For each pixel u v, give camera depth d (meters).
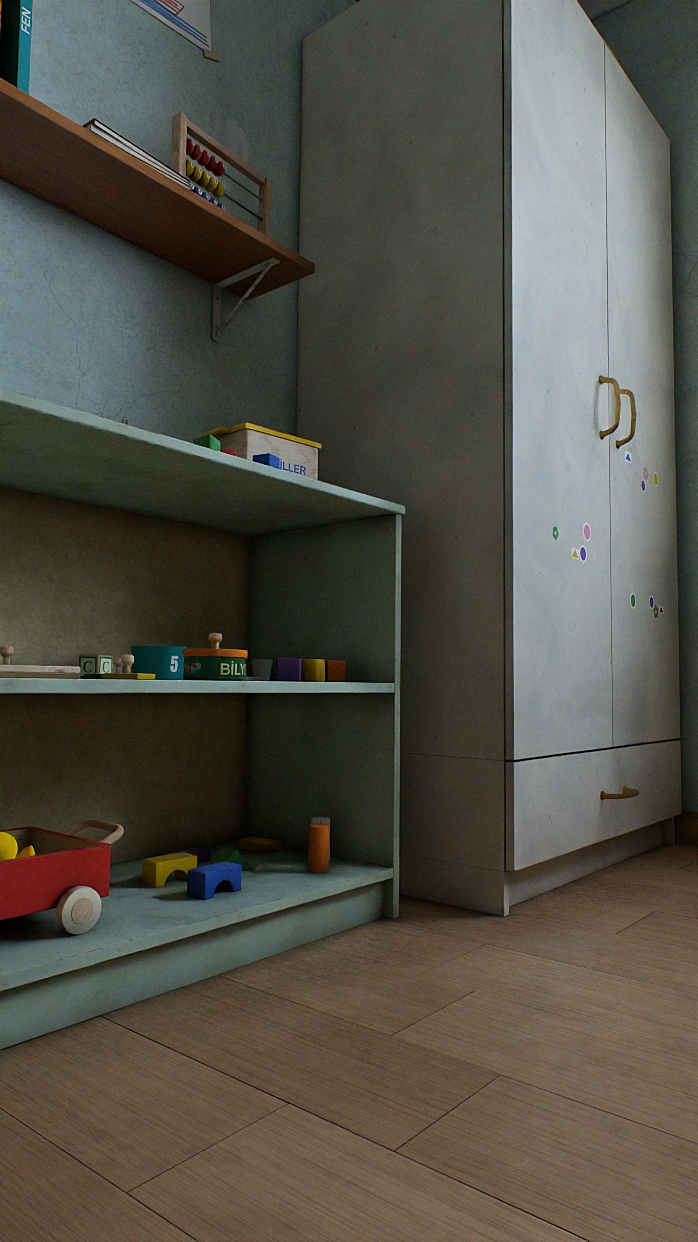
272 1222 0.640
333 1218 0.646
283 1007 1.064
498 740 1.523
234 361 1.771
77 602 1.442
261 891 1.297
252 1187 0.684
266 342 1.848
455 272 1.651
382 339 1.761
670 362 2.259
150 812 1.543
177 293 1.658
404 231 1.741
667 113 2.369
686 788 2.218
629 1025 1.020
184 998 1.090
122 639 1.510
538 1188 0.687
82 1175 0.698
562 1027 1.012
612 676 1.867
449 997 1.104
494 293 1.589
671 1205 0.666
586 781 1.738
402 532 1.694
